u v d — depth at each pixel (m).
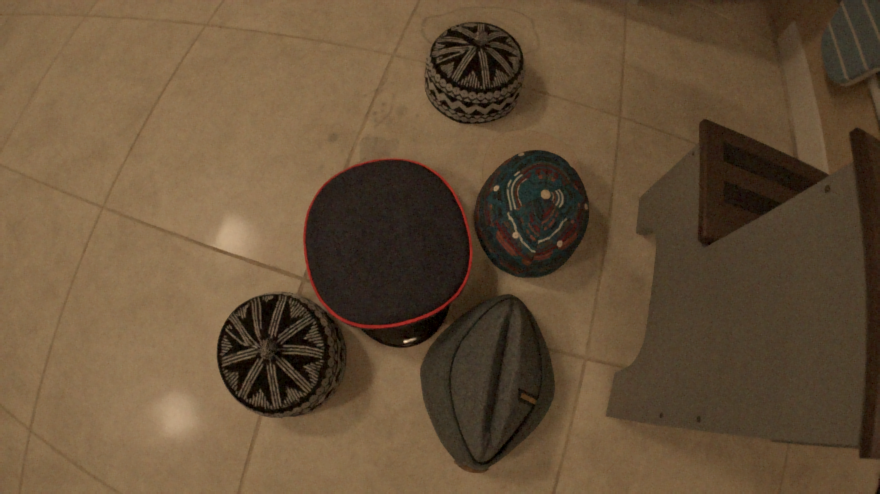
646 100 0.804
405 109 0.764
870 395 0.177
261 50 0.800
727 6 0.939
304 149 0.730
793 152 0.798
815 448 0.590
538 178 0.604
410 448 0.586
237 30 0.818
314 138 0.738
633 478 0.579
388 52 0.806
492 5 0.864
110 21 0.831
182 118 0.742
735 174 0.486
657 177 0.748
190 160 0.714
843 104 0.658
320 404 0.576
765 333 0.319
